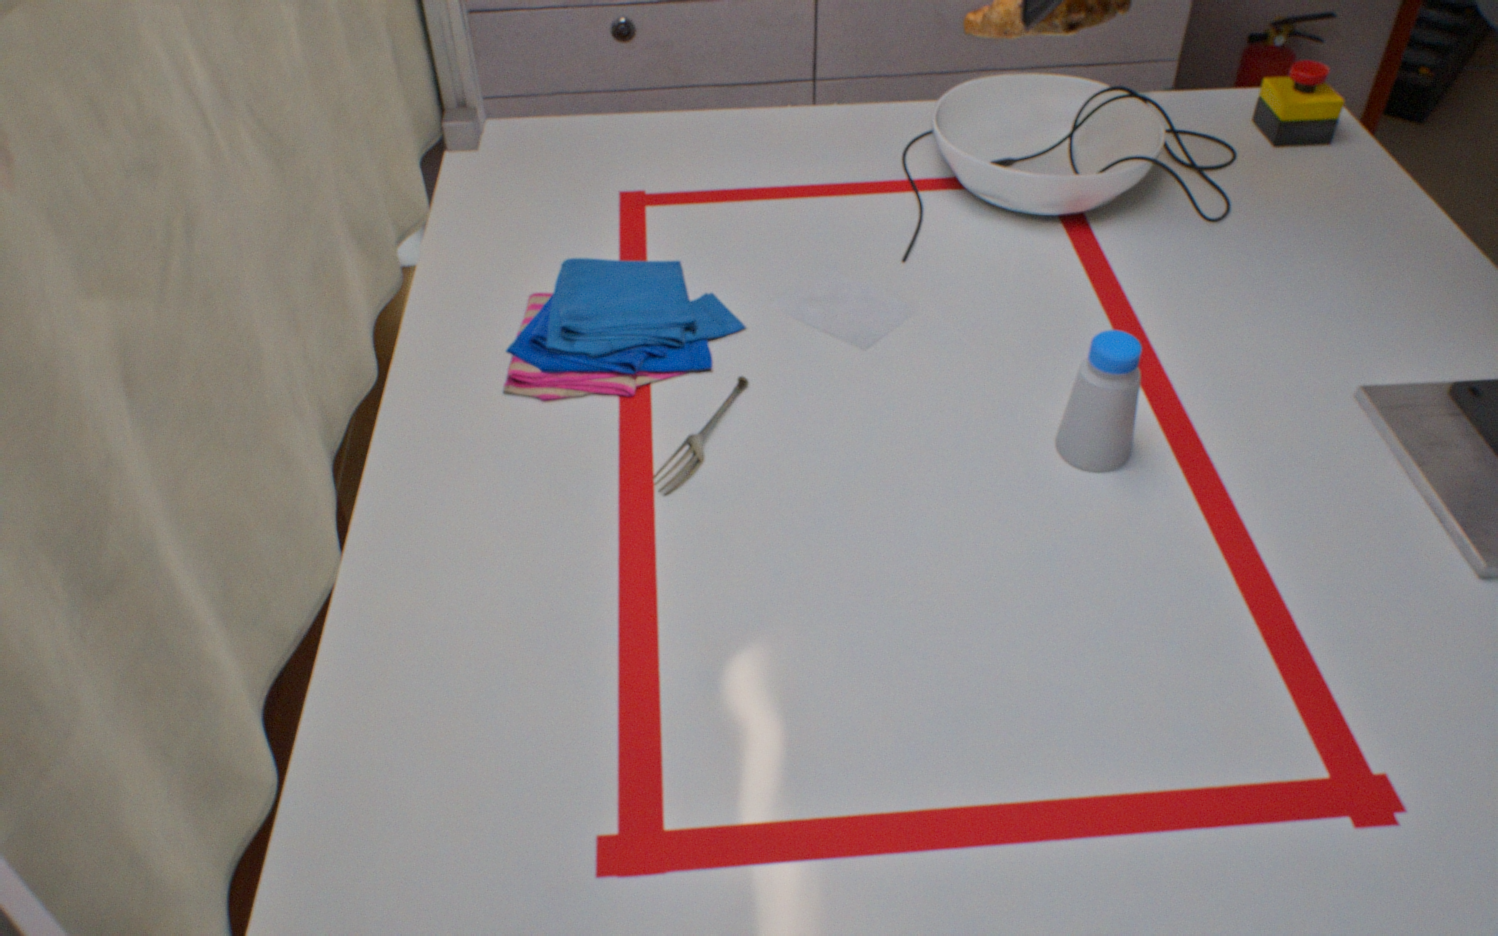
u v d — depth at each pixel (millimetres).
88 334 602
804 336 1127
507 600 888
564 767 782
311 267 955
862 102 2140
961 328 1135
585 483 981
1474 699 816
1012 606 880
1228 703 815
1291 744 790
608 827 749
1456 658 842
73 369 558
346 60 1046
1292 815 751
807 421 1036
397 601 888
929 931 698
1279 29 2529
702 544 929
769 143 1408
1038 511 953
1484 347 1107
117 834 565
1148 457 999
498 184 1342
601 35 2010
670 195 1321
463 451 1011
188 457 709
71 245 592
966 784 770
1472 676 830
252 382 768
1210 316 1146
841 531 938
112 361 628
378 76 1157
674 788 770
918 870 726
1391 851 733
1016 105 1384
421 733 802
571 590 895
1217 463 993
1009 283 1190
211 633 700
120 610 600
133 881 579
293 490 831
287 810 760
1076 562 912
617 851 737
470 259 1229
